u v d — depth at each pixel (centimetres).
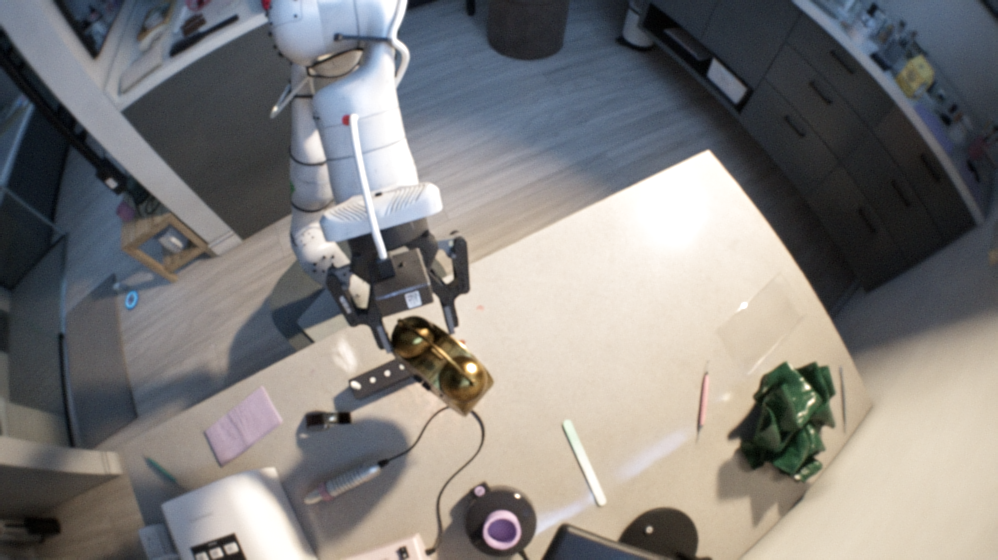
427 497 51.5
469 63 190.2
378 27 25.1
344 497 51.1
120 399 122.7
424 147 168.1
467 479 52.6
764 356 58.4
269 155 124.6
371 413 56.0
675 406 55.9
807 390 50.3
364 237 32.0
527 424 55.5
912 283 80.4
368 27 25.3
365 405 56.5
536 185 160.1
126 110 76.2
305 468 52.6
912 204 82.1
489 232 152.0
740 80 147.6
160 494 48.7
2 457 51.8
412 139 170.0
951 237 69.2
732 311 61.5
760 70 120.9
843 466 46.2
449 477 52.7
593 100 179.9
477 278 64.0
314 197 67.6
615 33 204.1
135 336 135.1
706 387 56.0
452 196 158.2
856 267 116.3
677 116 177.6
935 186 70.3
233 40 82.4
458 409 42.0
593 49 196.5
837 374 56.3
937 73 71.5
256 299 142.0
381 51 26.0
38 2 33.3
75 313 136.8
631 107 178.7
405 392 57.3
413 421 55.7
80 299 141.4
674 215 68.5
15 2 27.2
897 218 90.4
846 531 32.2
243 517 41.2
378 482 52.2
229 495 42.1
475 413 55.8
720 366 58.0
